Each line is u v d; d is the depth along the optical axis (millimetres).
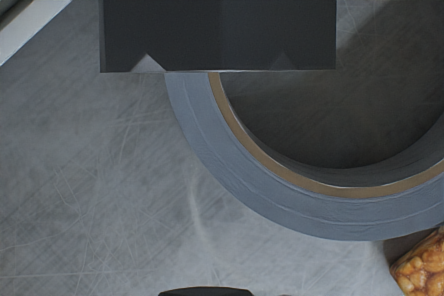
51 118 353
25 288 356
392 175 320
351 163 353
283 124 353
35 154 354
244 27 96
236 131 308
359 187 308
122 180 354
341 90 352
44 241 356
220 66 94
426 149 332
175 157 354
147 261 356
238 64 95
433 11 350
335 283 355
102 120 353
